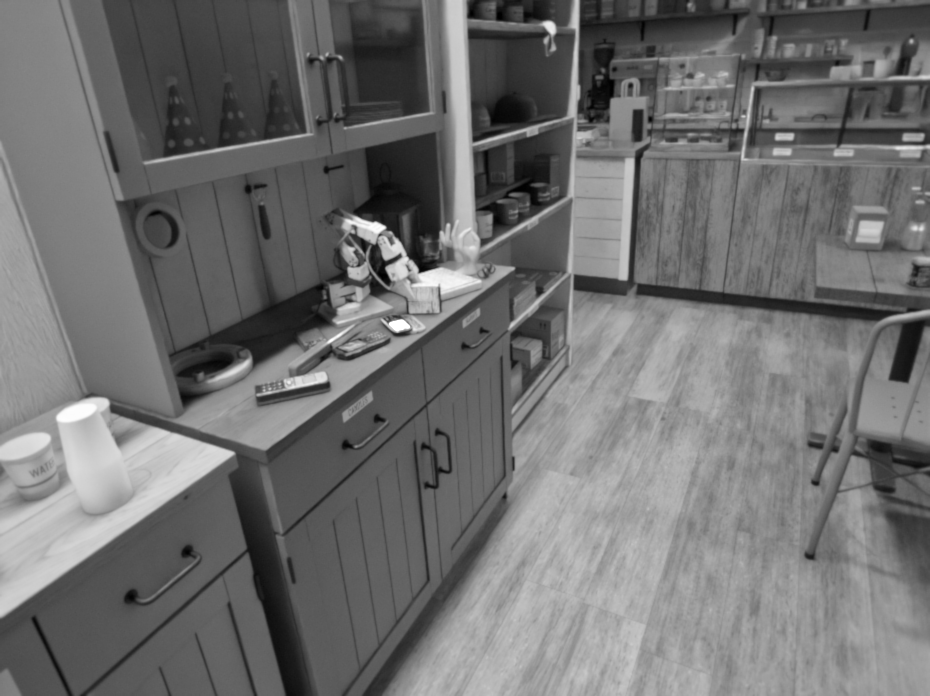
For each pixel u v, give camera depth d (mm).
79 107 906
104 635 856
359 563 1364
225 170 1107
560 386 2936
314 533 1191
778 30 4965
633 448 2438
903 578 1772
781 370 2966
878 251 2162
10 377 1121
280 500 1089
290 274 1689
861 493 2120
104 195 960
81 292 1100
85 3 853
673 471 2290
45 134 969
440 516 1682
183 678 1005
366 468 1320
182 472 963
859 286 1857
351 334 1439
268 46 1501
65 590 781
